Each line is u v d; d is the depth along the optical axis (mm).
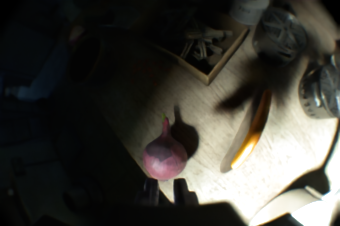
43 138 1507
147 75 274
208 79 201
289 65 193
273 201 188
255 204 208
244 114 223
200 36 195
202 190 240
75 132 1507
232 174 226
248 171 218
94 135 1404
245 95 223
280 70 200
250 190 214
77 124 1495
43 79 1894
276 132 204
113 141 1327
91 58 287
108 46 234
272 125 207
